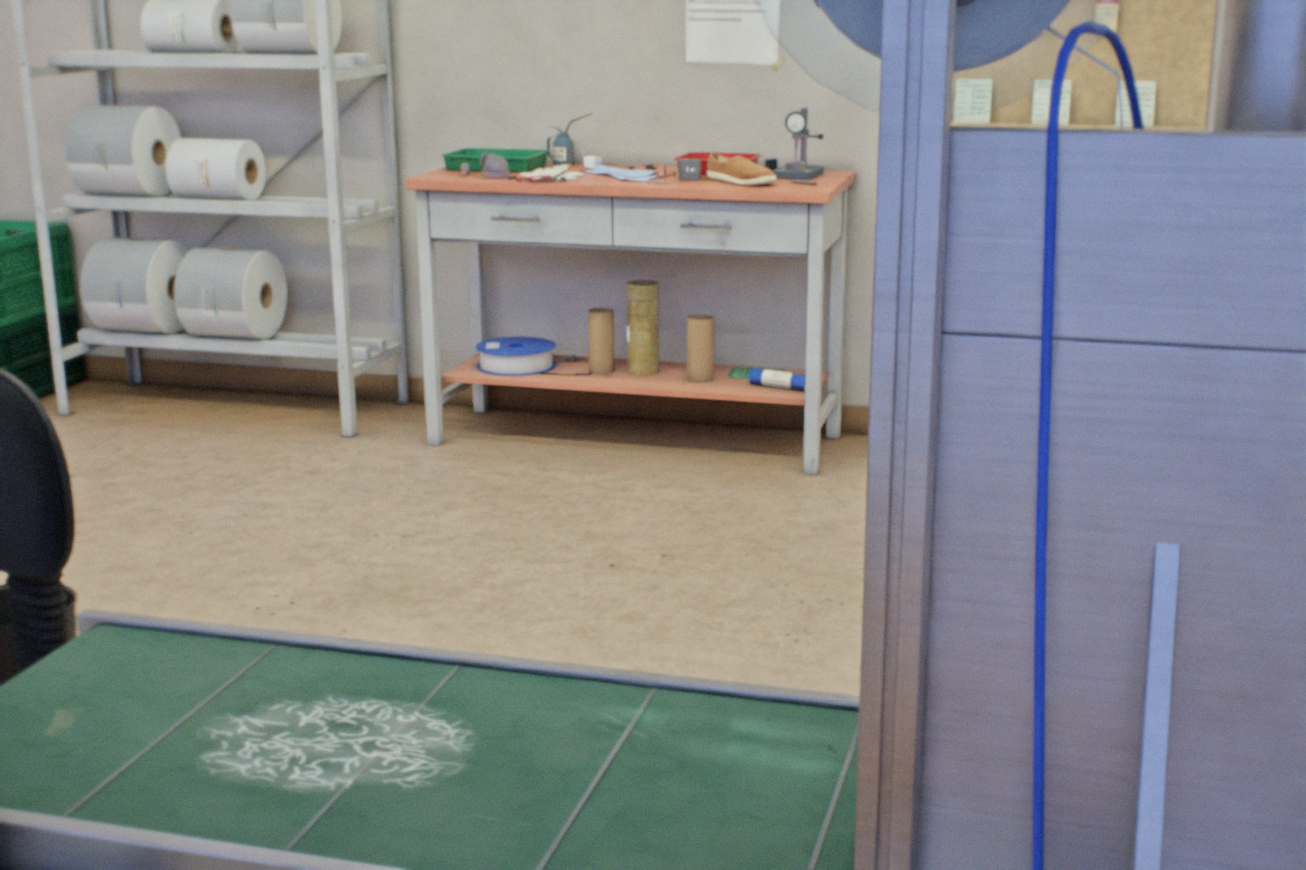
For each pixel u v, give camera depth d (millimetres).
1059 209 765
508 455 5031
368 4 5296
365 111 5404
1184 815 832
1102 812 844
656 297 5050
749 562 4123
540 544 4259
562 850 1034
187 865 1031
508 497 4635
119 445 5160
